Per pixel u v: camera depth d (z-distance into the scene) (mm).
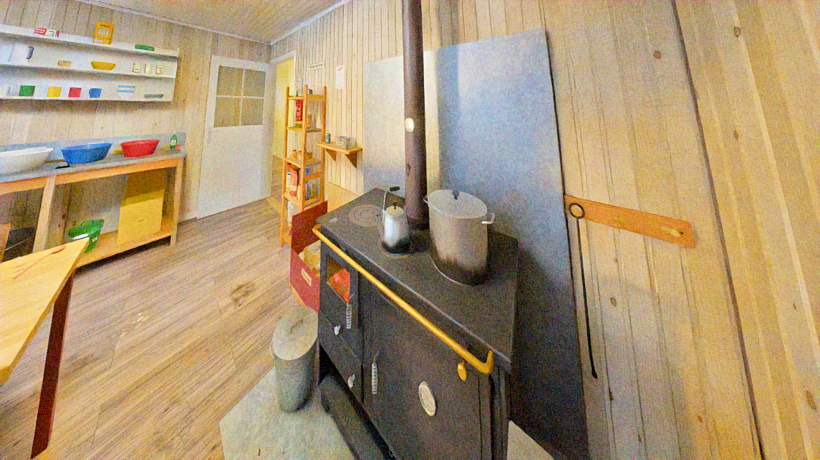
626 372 719
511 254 842
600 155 830
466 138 1204
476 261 706
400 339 704
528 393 884
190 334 1318
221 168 2952
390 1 1791
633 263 737
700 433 603
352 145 1852
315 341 1098
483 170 1121
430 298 656
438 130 1335
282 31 3264
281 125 6196
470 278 696
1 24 1722
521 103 1026
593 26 881
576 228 858
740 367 573
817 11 368
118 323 1354
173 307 1492
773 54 444
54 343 875
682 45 716
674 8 736
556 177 901
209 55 3054
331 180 2149
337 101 2205
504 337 533
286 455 857
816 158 388
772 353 494
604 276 785
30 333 582
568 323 821
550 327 859
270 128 3606
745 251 550
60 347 886
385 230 900
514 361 647
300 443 891
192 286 1680
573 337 806
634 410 697
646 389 684
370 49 1912
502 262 800
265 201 3283
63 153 1744
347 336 910
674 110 706
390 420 697
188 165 2737
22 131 1771
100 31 2109
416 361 654
